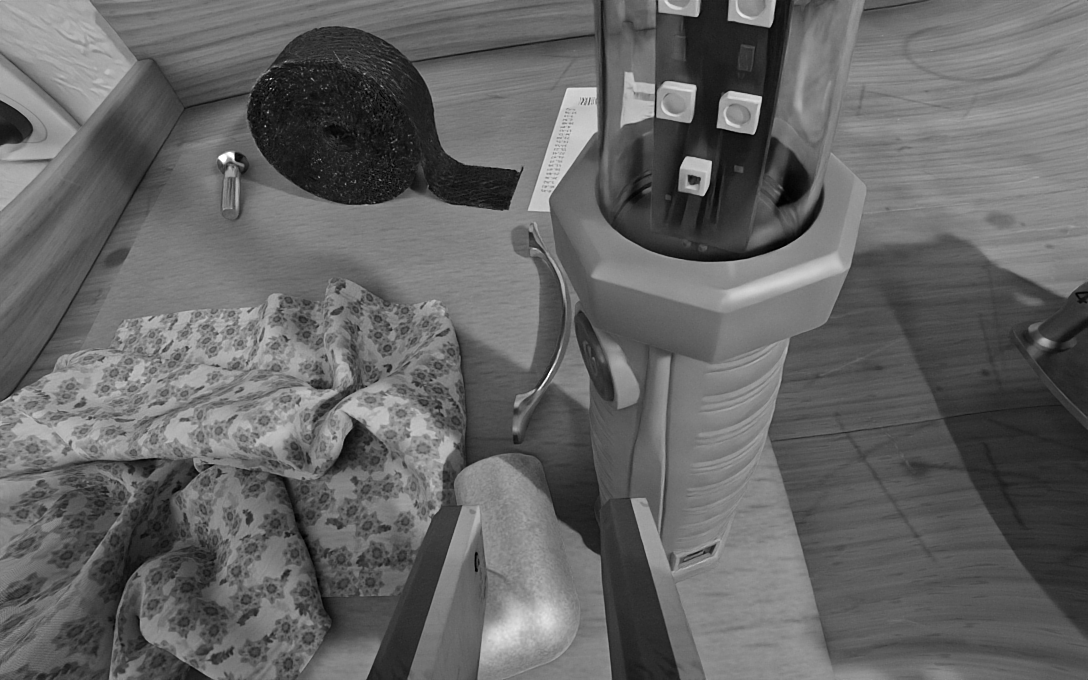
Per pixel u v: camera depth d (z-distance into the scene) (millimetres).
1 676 192
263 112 306
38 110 484
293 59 280
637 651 71
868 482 217
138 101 415
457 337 284
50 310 325
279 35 432
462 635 89
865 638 184
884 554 200
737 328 81
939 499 208
